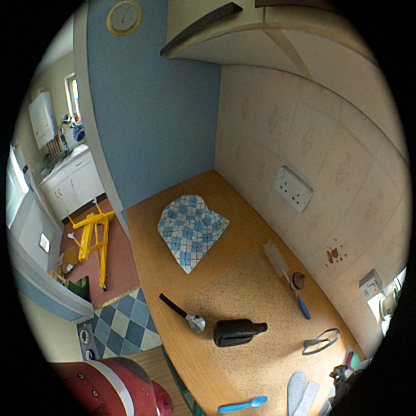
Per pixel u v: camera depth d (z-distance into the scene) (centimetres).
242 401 15.2
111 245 133.7
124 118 36.9
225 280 40.7
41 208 69.8
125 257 128.1
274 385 16.8
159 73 35.4
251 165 56.2
